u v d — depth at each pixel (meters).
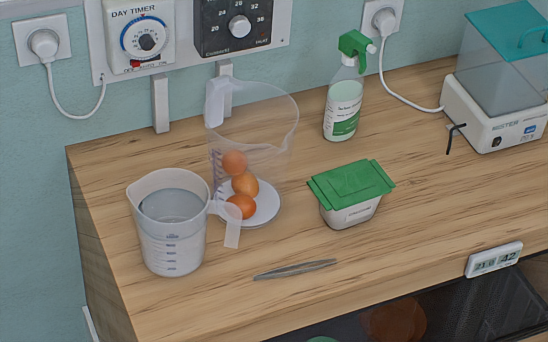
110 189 1.562
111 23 1.429
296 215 1.549
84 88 1.558
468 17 1.611
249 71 1.685
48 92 1.534
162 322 1.381
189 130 1.677
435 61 1.865
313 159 1.645
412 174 1.635
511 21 1.610
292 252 1.492
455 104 1.708
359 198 1.480
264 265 1.469
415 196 1.598
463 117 1.693
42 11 1.421
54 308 1.921
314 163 1.638
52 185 1.681
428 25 1.795
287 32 1.644
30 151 1.605
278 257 1.483
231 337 1.410
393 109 1.754
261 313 1.404
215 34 1.522
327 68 1.762
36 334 1.955
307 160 1.642
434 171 1.644
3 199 1.656
